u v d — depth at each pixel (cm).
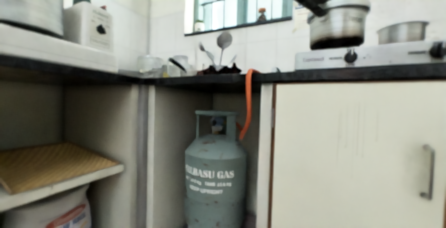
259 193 69.9
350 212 56.2
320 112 59.5
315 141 60.1
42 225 74.9
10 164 80.6
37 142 105.7
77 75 65.6
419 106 49.5
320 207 59.6
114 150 94.7
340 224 57.3
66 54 70.2
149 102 93.4
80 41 78.8
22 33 59.6
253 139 131.2
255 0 149.5
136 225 94.0
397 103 51.4
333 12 70.0
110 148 96.0
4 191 61.1
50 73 61.4
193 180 88.8
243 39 132.9
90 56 77.7
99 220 100.6
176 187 109.3
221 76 72.9
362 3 67.2
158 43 167.1
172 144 105.0
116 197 94.4
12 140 96.9
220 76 73.1
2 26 56.0
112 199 95.7
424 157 49.2
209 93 139.2
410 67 49.3
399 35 74.8
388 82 52.2
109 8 138.4
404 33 73.9
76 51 73.1
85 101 105.2
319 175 59.7
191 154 90.1
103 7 87.9
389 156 52.2
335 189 57.8
